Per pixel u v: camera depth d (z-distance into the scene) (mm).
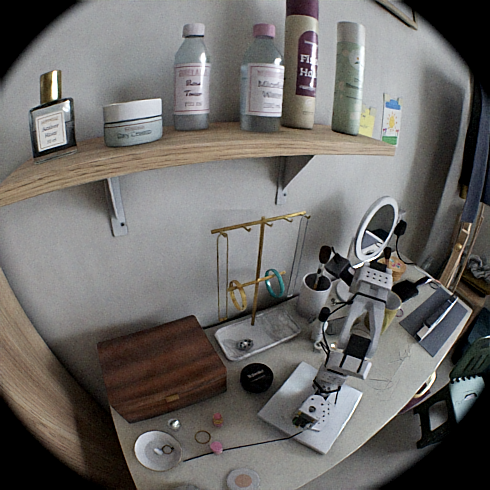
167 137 265
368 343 270
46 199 316
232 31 314
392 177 697
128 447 321
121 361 397
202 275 538
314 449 336
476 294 1073
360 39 285
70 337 452
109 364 386
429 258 1347
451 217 1297
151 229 434
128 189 380
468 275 1139
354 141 322
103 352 406
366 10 364
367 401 418
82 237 377
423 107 620
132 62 281
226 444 356
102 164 196
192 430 378
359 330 597
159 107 236
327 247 609
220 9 284
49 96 176
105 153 210
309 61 301
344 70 324
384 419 370
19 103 221
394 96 537
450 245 1193
